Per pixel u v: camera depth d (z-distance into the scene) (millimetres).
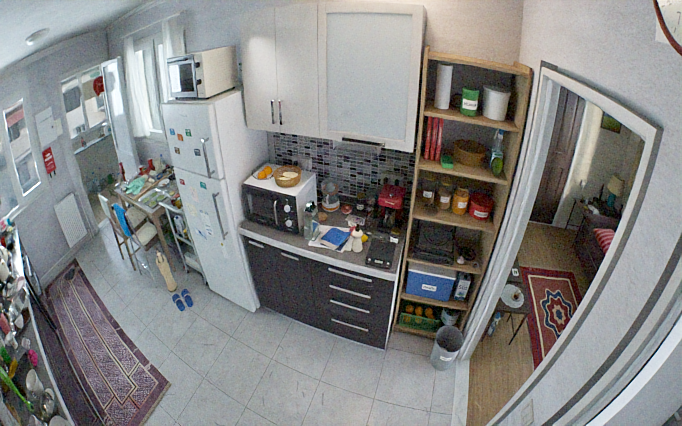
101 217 3123
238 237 1947
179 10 2033
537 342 1885
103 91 3506
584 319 518
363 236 1784
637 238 345
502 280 1508
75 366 1157
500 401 1521
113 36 2518
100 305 1865
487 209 1585
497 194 1606
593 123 2615
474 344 1796
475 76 1552
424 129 1794
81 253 2380
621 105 458
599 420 324
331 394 1704
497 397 1556
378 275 1592
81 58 2195
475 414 1479
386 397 1685
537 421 530
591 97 606
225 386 1635
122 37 2294
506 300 1863
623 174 2544
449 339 1931
